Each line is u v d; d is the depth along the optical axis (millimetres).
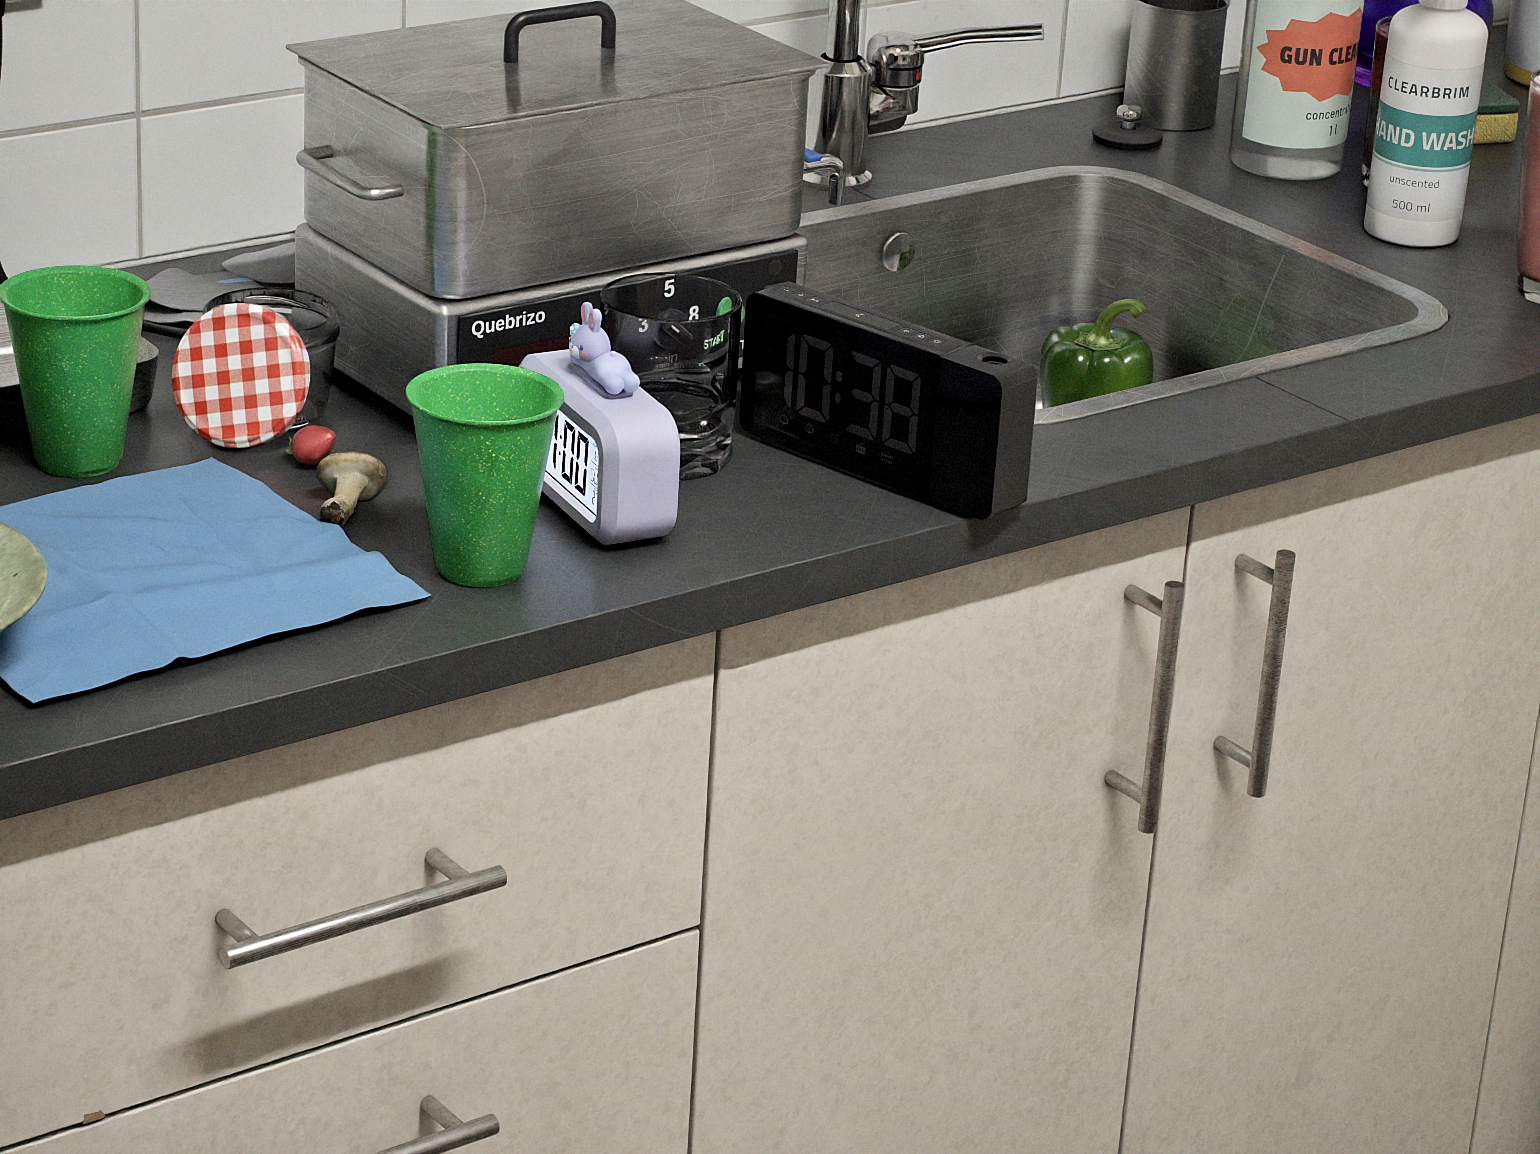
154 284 2342
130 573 1951
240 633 1900
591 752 2026
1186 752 2336
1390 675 2434
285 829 1915
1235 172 2730
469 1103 2068
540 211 2130
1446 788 2518
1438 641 2452
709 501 2111
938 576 2141
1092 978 2362
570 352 2057
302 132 2461
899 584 2124
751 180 2218
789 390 2167
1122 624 2254
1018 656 2207
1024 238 2691
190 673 1872
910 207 2615
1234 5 2951
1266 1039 2499
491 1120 2025
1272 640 2282
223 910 1908
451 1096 2057
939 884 2240
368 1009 1996
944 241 2645
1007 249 2685
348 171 2165
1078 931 2336
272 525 2017
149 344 2193
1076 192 2704
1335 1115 2580
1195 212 2644
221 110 2417
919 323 2655
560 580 2000
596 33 2247
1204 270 2646
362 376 2202
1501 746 2539
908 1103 2297
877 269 2614
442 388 1991
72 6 2324
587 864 2055
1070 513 2159
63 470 2086
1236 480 2238
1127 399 2289
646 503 2025
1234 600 2310
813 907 2179
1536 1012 2686
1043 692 2233
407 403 2165
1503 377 2368
